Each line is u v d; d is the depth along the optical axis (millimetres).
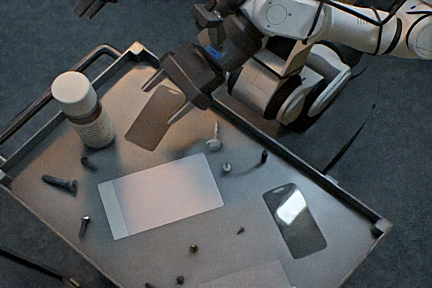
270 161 1006
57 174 1011
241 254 952
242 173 1000
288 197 982
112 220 979
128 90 1063
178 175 1002
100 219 980
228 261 949
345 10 818
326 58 1647
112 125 1008
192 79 887
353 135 1751
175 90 1059
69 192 999
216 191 990
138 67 1079
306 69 1641
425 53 857
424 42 844
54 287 1468
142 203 987
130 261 954
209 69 874
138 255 957
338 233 959
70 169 1014
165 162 1012
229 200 985
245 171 1002
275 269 942
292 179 994
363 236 956
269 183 993
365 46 878
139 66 1080
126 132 1034
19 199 967
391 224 930
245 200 984
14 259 1368
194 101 889
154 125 1037
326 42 1661
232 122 1034
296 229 963
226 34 840
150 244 963
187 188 994
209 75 875
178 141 1025
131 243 964
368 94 1797
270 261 946
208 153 1015
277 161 1006
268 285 933
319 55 1648
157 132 1032
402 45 869
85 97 846
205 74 878
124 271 949
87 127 928
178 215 978
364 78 1816
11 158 995
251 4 819
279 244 956
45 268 1586
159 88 1062
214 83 887
